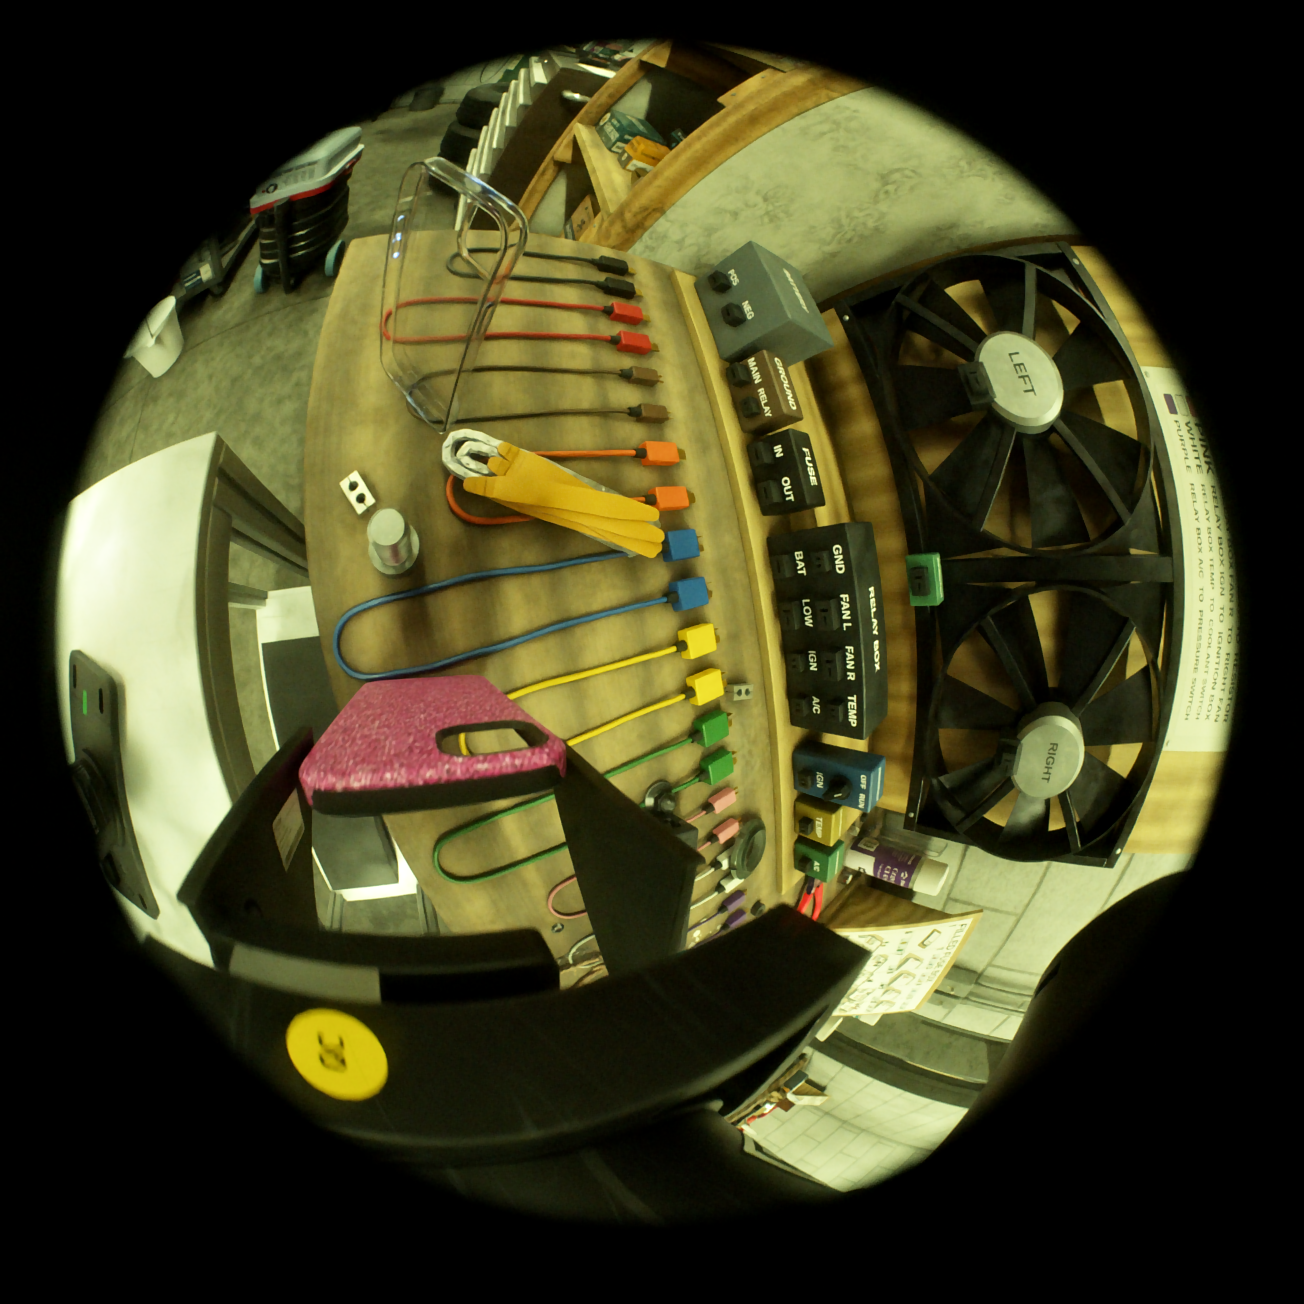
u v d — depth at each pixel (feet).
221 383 1.326
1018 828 0.809
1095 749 0.630
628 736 0.915
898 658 1.460
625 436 0.890
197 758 0.283
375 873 2.046
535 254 0.681
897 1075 1.611
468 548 0.701
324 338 0.435
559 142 0.766
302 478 2.263
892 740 1.545
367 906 2.509
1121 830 0.355
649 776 0.952
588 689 0.856
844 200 0.563
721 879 1.129
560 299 0.757
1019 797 0.812
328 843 1.853
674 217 0.793
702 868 1.074
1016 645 0.833
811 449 0.984
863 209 0.582
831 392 1.352
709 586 1.047
